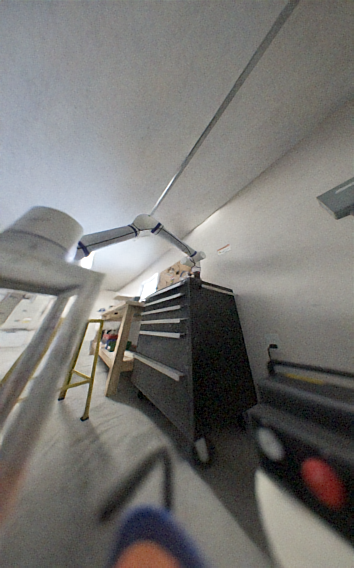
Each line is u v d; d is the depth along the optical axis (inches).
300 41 26.82
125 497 6.56
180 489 15.23
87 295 13.42
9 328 120.03
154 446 20.68
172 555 6.35
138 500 14.20
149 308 43.34
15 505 13.64
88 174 50.98
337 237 26.10
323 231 28.21
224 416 20.76
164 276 83.60
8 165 48.55
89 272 14.06
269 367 17.41
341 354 20.86
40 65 29.77
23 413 8.21
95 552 10.89
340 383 20.01
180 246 41.12
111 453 19.41
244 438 22.48
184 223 74.07
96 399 33.69
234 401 23.07
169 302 34.21
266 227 39.56
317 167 33.88
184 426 18.53
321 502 8.45
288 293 29.31
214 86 31.98
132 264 123.66
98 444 20.85
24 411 8.26
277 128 38.48
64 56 28.73
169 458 9.17
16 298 150.55
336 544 7.61
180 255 79.67
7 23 25.68
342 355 20.76
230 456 19.27
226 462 18.40
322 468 8.60
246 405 24.21
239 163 46.78
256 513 13.36
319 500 8.52
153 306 41.36
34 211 15.70
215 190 56.07
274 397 13.91
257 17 24.82
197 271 50.20
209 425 18.84
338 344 21.44
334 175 30.24
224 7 24.10
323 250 27.11
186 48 27.69
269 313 30.90
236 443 21.48
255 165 47.27
